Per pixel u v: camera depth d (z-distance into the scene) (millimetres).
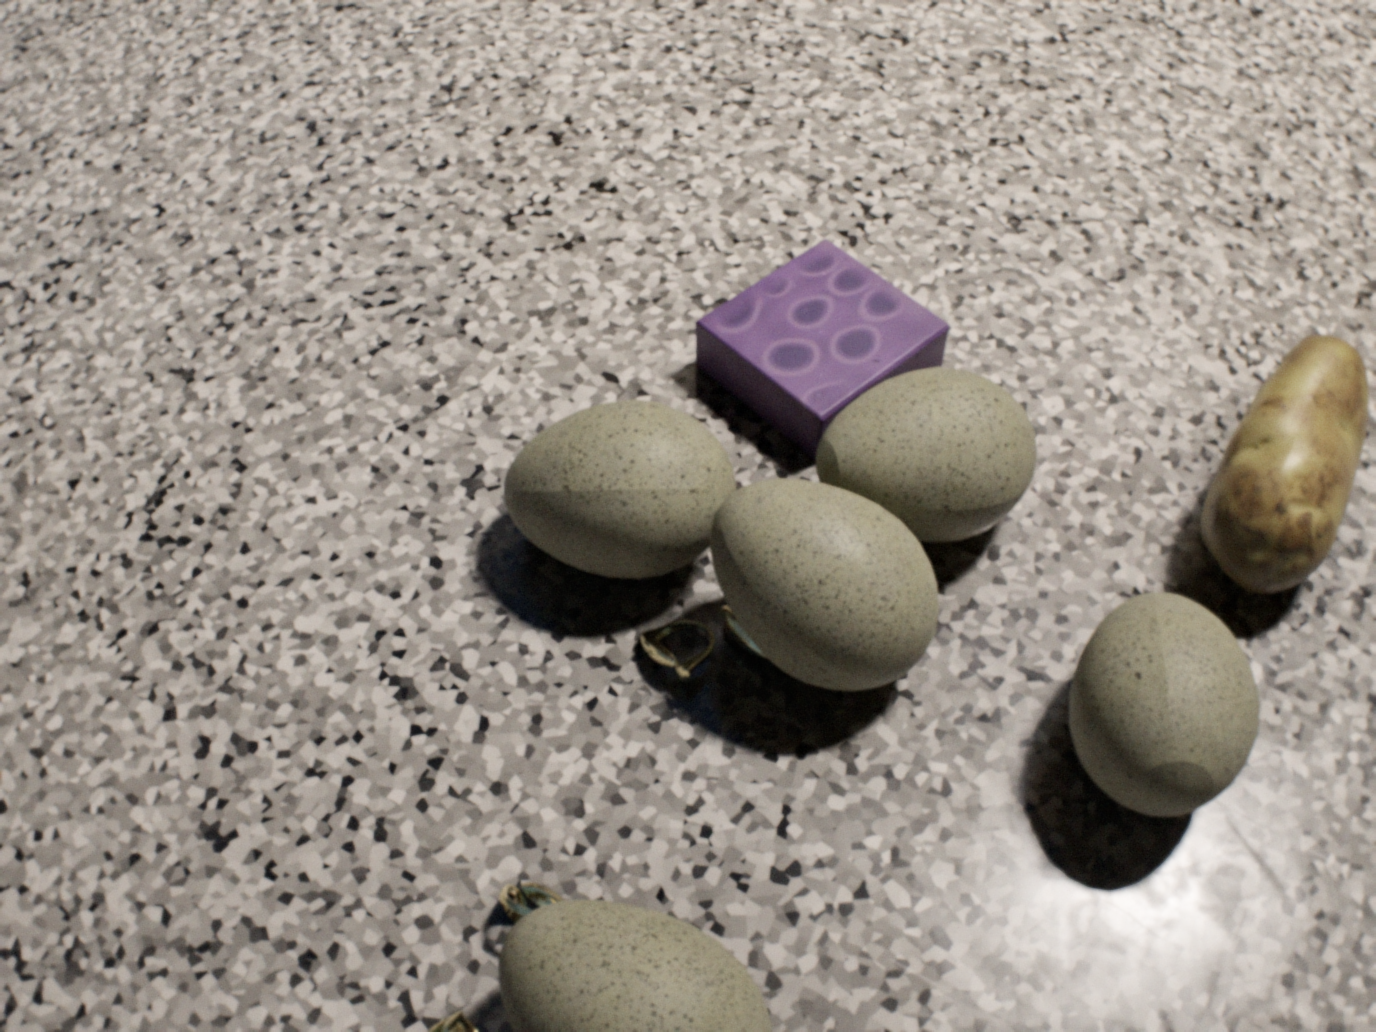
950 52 648
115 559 469
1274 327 526
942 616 446
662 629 442
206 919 385
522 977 325
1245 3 687
